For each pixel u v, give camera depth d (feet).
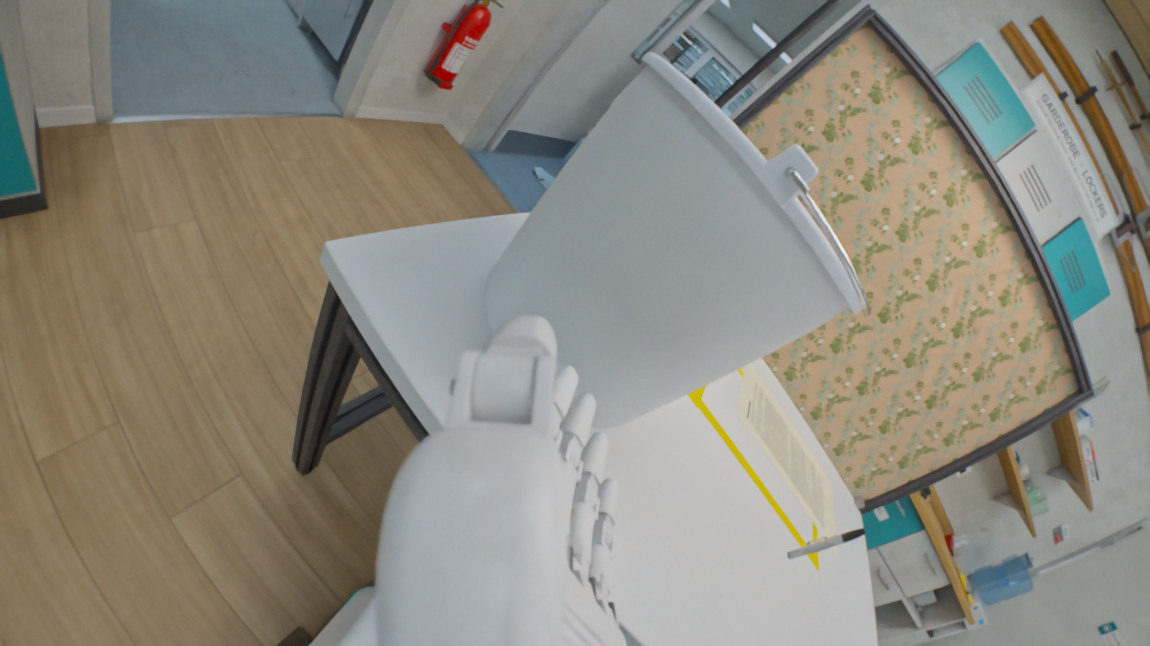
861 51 2.101
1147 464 2.682
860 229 2.591
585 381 1.086
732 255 0.742
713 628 1.090
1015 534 4.215
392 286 1.033
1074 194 1.872
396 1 3.527
